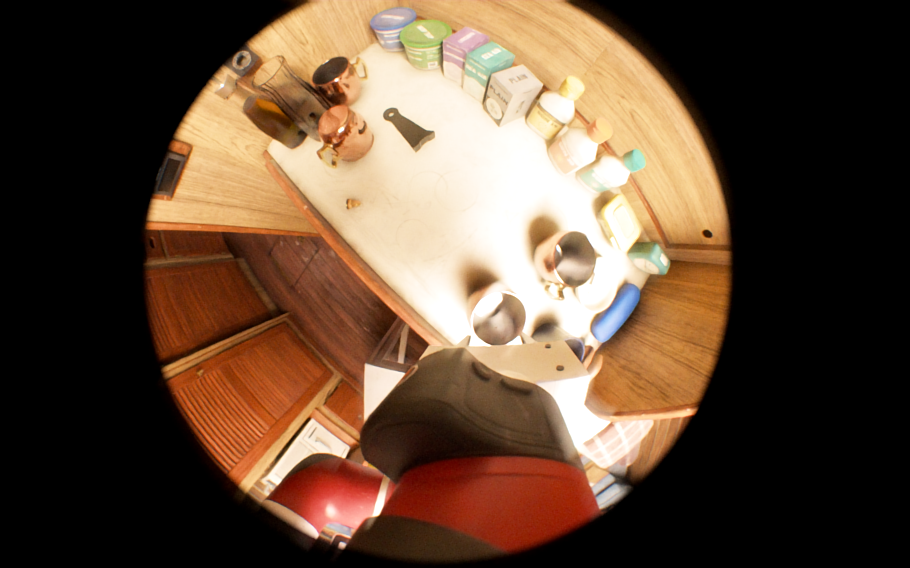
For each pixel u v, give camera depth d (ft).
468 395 0.216
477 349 0.582
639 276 1.168
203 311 2.318
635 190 0.980
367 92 1.130
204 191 0.897
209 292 2.658
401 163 1.178
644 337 0.911
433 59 0.976
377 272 1.246
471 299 1.016
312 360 3.773
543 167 1.140
